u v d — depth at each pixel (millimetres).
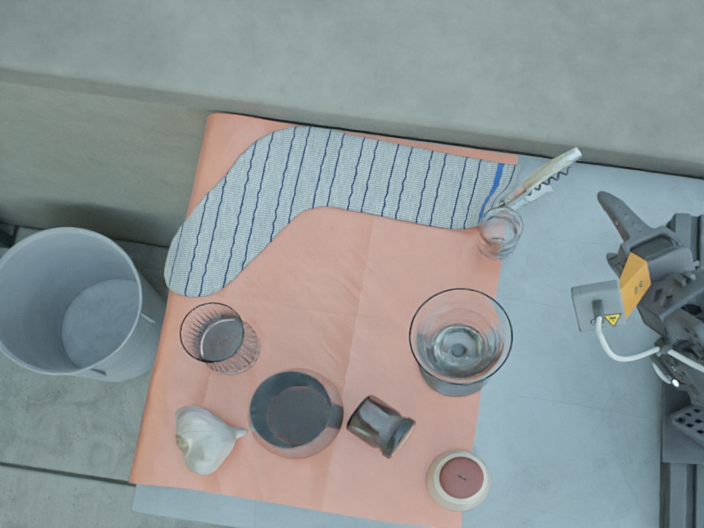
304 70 1014
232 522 985
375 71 1012
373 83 1010
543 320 1011
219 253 1021
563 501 981
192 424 945
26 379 1812
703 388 818
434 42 1015
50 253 1647
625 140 994
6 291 1613
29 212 1739
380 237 1027
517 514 980
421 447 992
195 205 1036
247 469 992
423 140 1103
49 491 1778
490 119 1001
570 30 1014
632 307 787
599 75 1005
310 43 1018
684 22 1013
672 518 936
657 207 1027
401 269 1022
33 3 1032
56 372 1544
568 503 980
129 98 1057
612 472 984
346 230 1030
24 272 1639
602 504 979
